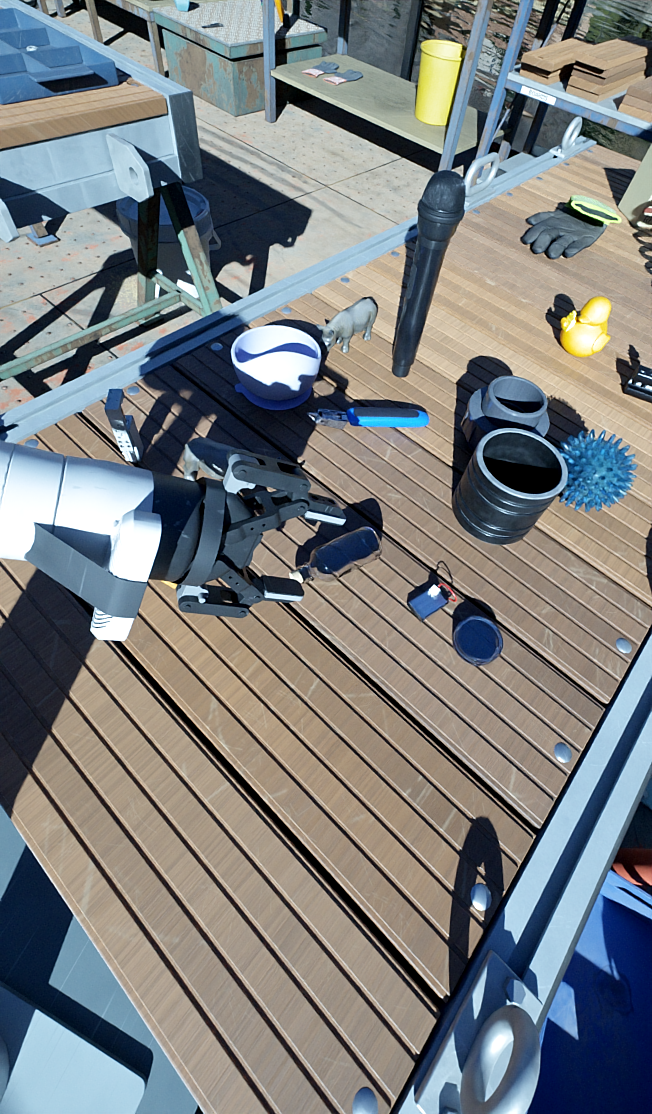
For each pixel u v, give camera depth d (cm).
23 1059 50.9
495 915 37.9
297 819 39.4
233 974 34.1
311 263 199.2
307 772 41.4
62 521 27.5
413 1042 33.0
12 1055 51.0
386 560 53.8
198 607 38.1
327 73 264.2
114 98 80.2
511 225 102.0
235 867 37.2
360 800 40.8
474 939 36.3
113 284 177.9
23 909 58.0
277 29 270.5
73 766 39.9
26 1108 49.1
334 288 82.2
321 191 236.1
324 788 40.8
